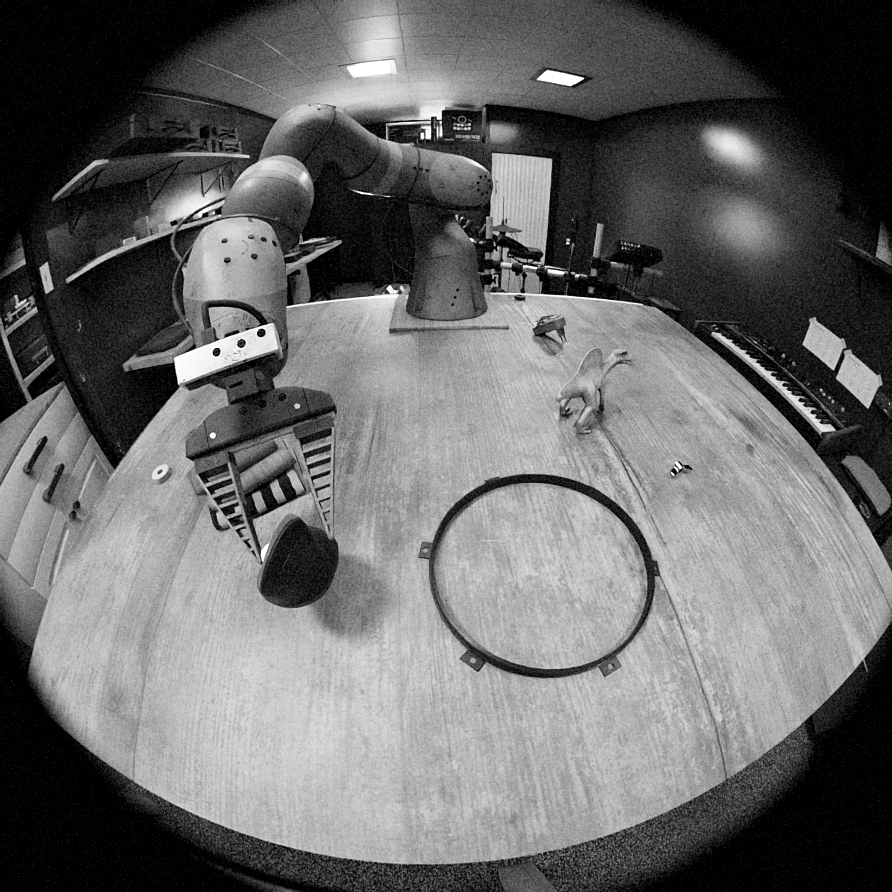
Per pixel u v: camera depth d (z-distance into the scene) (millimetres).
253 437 294
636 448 522
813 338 905
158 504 418
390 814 172
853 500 524
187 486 451
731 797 395
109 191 640
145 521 391
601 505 436
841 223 534
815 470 466
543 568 369
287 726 227
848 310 665
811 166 537
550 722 240
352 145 466
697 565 353
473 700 261
